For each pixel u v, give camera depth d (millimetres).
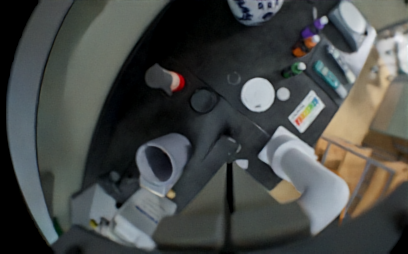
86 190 422
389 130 916
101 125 351
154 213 363
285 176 358
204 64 398
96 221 563
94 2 130
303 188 228
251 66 393
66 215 322
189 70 403
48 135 173
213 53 392
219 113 417
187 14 366
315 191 181
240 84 402
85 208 469
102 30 188
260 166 436
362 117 1246
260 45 382
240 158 435
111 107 354
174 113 424
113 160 466
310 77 387
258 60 389
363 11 805
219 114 418
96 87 271
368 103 1215
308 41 288
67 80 176
